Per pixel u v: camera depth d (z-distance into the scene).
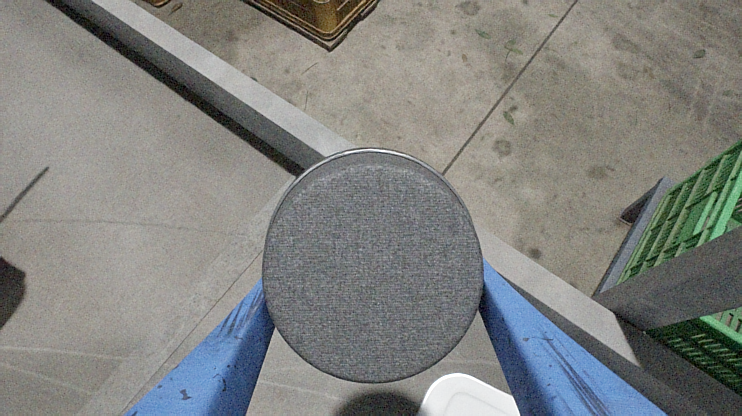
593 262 1.149
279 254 0.122
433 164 1.279
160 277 0.438
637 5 1.496
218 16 1.539
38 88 0.539
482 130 1.319
